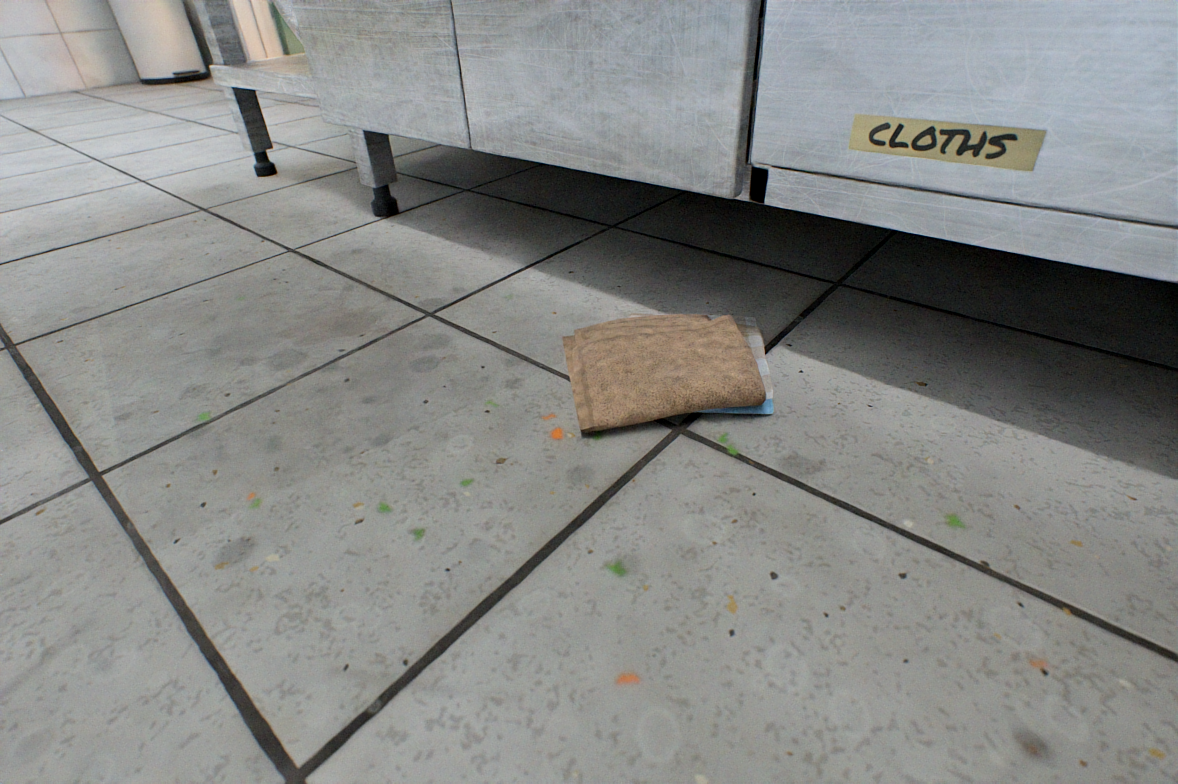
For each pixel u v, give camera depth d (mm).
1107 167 307
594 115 505
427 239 791
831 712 270
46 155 1363
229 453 442
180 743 271
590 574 338
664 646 300
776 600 319
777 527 360
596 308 606
